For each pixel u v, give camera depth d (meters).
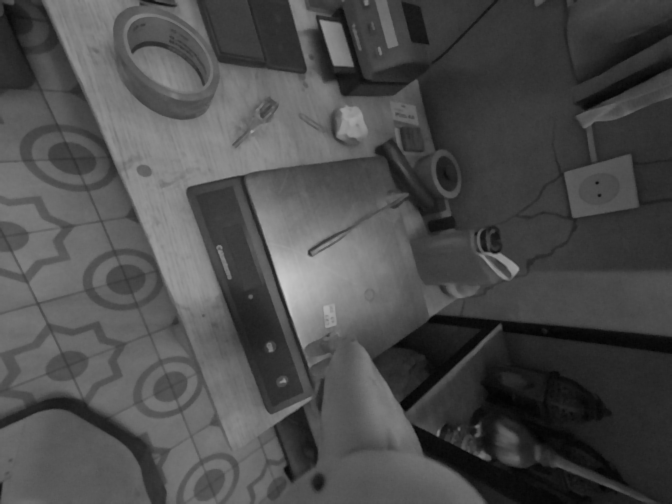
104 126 0.329
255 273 0.382
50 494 0.617
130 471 0.805
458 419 0.574
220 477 1.103
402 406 0.501
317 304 0.411
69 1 0.323
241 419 0.392
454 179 0.632
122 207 0.983
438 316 0.844
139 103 0.350
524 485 0.320
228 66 0.415
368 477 0.084
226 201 0.369
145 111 0.353
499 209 0.623
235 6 0.413
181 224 0.366
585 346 0.580
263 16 0.449
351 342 0.186
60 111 0.917
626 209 0.468
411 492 0.078
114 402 0.940
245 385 0.398
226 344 0.387
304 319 0.397
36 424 0.734
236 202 0.372
